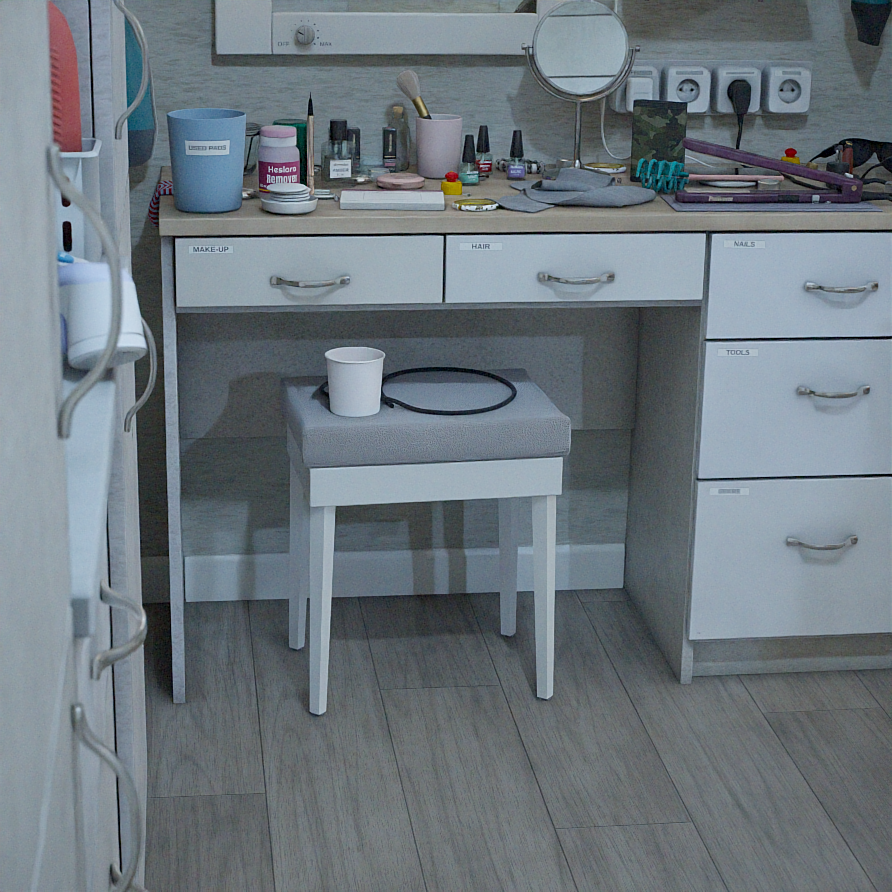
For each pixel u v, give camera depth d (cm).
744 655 322.5
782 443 307.1
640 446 344.0
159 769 288.1
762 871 262.7
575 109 317.9
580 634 338.6
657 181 312.6
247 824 272.9
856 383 305.7
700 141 298.2
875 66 337.6
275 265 288.9
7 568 73.8
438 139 316.4
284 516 348.5
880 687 319.5
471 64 329.0
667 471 324.9
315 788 283.4
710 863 264.6
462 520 352.9
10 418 76.5
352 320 336.0
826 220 296.9
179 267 287.2
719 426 305.0
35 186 91.8
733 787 285.6
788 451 307.7
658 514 331.9
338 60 326.1
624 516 356.6
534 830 272.6
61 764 100.1
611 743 298.7
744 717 308.1
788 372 303.8
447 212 292.2
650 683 319.8
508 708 310.0
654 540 335.2
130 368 236.7
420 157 318.8
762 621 315.8
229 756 292.6
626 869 262.8
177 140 285.5
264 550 350.0
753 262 297.8
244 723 303.3
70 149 187.8
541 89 331.7
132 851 111.6
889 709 311.5
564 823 274.6
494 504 352.8
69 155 185.2
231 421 338.6
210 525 347.3
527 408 302.7
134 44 314.9
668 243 295.3
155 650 329.1
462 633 338.2
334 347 337.0
